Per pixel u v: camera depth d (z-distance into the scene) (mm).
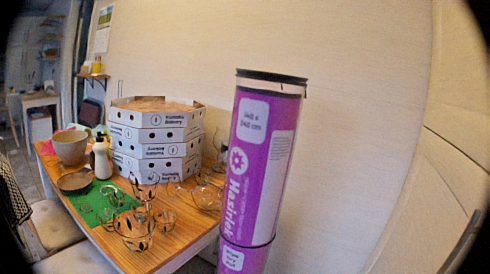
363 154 777
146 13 1213
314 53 807
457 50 355
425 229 377
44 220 662
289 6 814
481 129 230
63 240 617
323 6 750
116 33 1403
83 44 4184
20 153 1890
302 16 799
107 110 1583
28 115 2085
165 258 449
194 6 1031
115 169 785
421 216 434
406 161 693
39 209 710
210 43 1020
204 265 1237
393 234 614
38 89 2271
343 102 787
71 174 659
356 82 750
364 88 739
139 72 1306
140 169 730
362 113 758
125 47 1358
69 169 716
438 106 484
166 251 473
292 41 839
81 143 742
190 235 549
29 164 1753
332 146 833
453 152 340
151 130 715
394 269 454
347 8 708
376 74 708
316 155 870
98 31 1538
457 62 360
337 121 809
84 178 677
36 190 1410
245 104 400
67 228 687
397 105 686
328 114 822
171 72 1167
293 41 837
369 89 731
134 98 993
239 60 963
